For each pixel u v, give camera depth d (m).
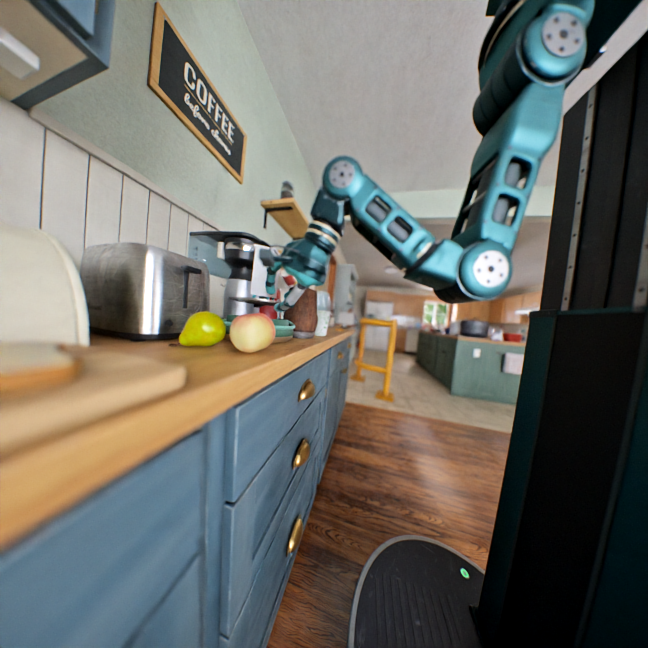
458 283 0.255
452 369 2.598
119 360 0.158
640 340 0.212
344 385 1.601
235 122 0.779
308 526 0.766
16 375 0.089
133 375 0.129
